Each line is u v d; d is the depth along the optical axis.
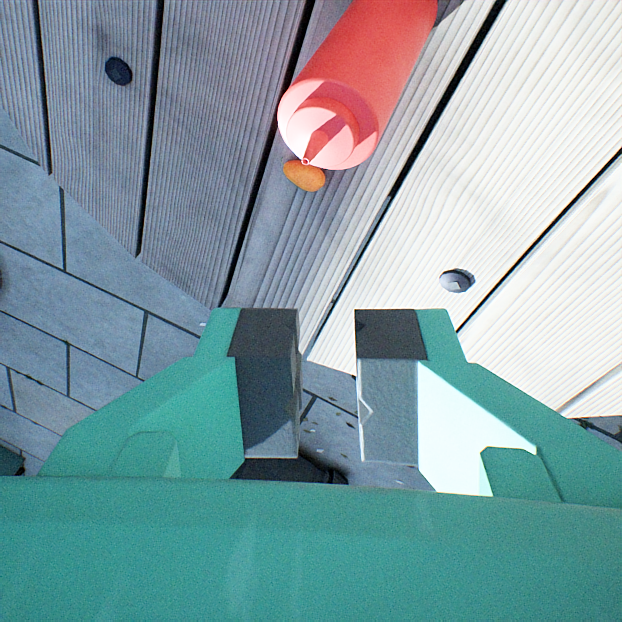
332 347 0.682
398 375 0.082
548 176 0.445
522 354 0.570
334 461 2.006
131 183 0.637
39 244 1.870
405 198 0.506
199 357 0.084
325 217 0.557
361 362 0.082
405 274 0.563
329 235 0.570
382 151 0.485
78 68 0.560
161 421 0.073
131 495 0.051
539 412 0.068
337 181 0.523
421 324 0.089
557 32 0.382
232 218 0.609
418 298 0.577
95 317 2.034
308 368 1.725
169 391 0.076
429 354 0.081
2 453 3.294
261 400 0.086
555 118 0.416
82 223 1.708
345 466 1.996
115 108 0.574
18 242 1.910
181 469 0.078
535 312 0.532
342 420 1.828
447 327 0.087
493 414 0.068
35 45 0.565
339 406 1.786
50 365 2.426
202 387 0.079
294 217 0.573
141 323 1.941
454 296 0.557
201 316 1.777
